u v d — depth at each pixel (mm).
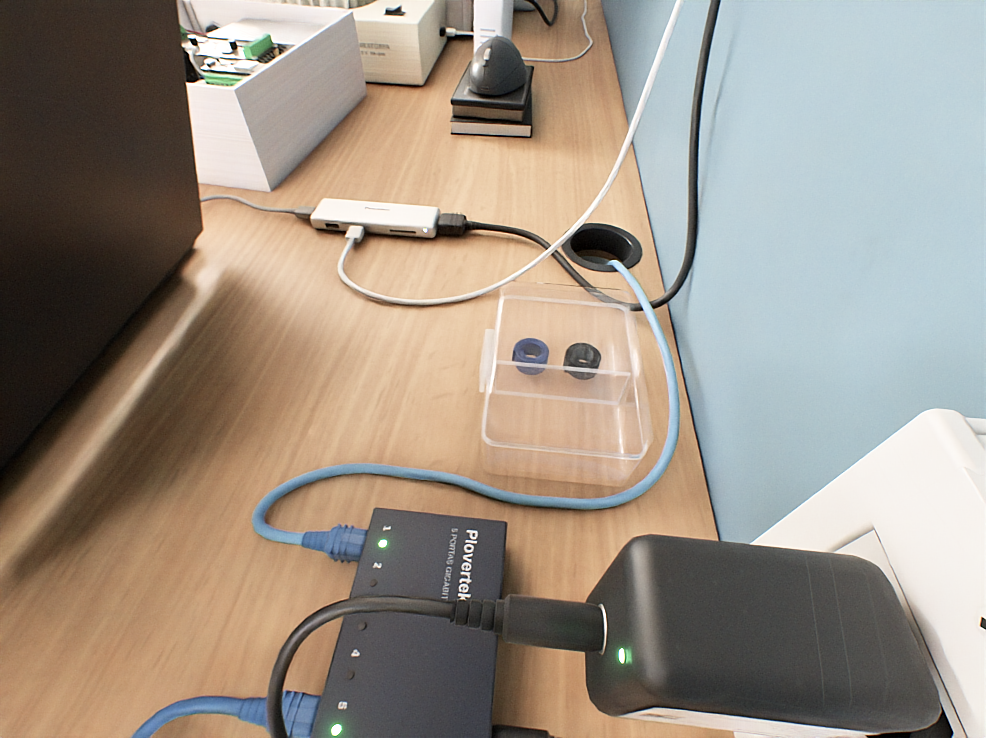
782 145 217
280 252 384
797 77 209
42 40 184
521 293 359
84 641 201
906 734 94
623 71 648
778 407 200
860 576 87
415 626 185
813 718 78
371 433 274
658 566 88
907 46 148
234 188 447
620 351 322
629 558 91
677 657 78
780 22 229
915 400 133
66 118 207
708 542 93
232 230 402
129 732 182
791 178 207
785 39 223
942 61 134
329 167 479
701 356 287
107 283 272
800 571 88
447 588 194
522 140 534
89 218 241
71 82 204
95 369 299
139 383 293
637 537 94
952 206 127
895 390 140
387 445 269
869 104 162
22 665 195
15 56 175
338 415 281
